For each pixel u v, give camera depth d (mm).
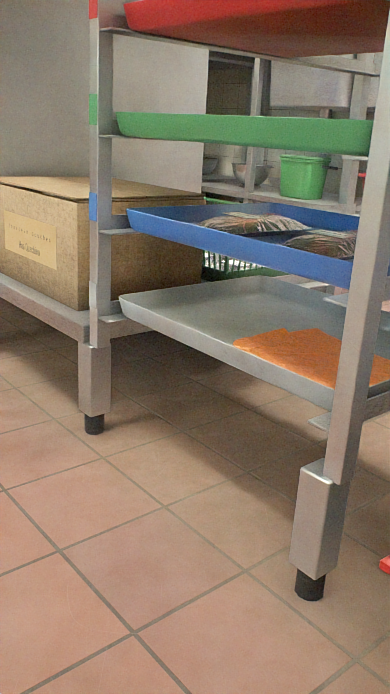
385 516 810
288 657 583
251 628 614
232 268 1185
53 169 1325
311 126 569
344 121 540
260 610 638
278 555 723
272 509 811
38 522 756
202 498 825
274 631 612
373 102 2577
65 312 980
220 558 712
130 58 1365
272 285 1073
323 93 2759
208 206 965
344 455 583
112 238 989
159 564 696
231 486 857
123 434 983
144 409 1074
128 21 773
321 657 585
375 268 525
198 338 769
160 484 852
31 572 672
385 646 602
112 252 997
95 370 934
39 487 828
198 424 1032
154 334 1465
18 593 641
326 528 615
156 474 876
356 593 670
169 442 967
